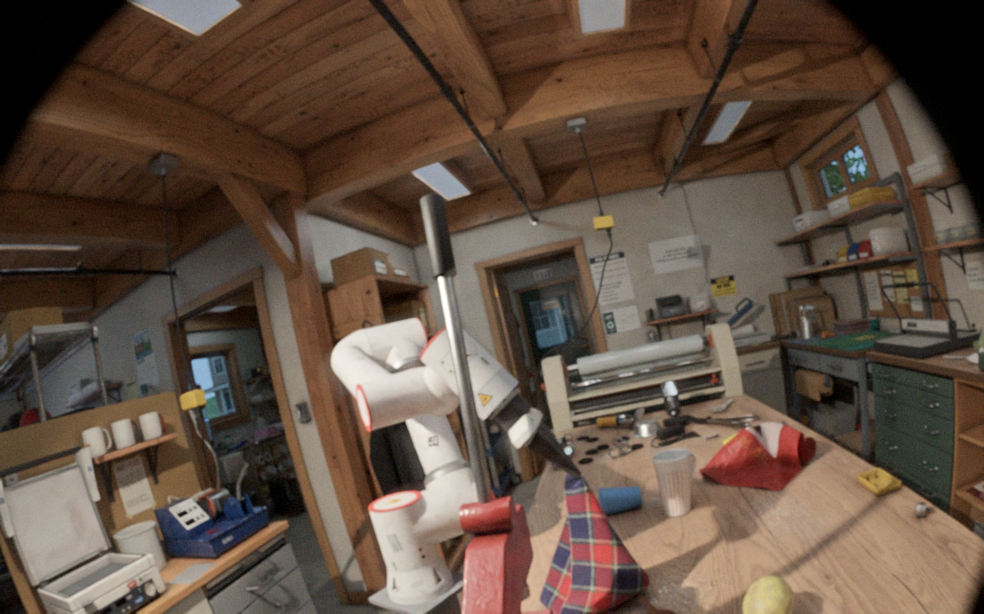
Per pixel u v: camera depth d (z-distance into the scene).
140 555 1.077
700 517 0.930
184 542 1.366
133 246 2.243
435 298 4.472
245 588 1.381
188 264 2.635
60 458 1.116
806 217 2.831
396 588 0.974
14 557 0.842
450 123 2.218
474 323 4.425
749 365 3.299
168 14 0.815
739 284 3.769
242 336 6.111
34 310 1.283
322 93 1.868
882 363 1.899
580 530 0.725
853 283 2.837
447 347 0.700
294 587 1.627
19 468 0.892
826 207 2.840
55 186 1.481
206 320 5.345
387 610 2.583
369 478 2.755
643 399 2.227
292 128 2.111
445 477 1.015
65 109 0.866
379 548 2.585
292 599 1.596
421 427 1.068
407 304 3.191
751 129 3.045
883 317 2.489
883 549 0.542
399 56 1.732
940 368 1.258
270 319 2.531
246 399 6.012
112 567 1.073
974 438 1.072
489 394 0.697
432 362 0.714
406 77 1.936
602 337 4.152
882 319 2.510
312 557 3.682
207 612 1.189
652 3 1.469
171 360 2.775
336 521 2.644
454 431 3.386
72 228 1.691
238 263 2.531
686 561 0.776
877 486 0.731
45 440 1.063
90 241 1.878
